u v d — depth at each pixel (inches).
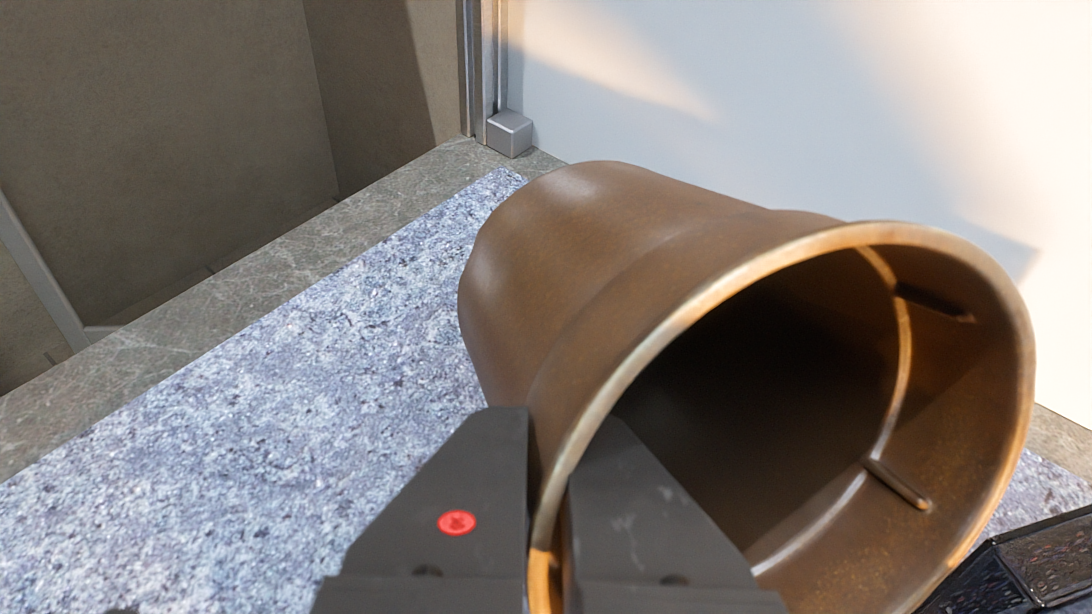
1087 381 16.82
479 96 23.36
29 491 15.08
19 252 44.00
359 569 5.25
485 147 24.57
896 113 16.33
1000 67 14.52
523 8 21.72
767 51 17.50
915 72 15.60
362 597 4.64
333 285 19.64
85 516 14.75
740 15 17.45
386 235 21.22
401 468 15.85
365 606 4.57
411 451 16.15
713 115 19.47
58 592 13.68
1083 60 13.58
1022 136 14.93
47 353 53.24
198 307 18.92
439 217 21.83
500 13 21.89
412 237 21.15
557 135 23.72
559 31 21.31
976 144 15.59
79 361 17.53
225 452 15.93
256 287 19.52
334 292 19.46
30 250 43.97
